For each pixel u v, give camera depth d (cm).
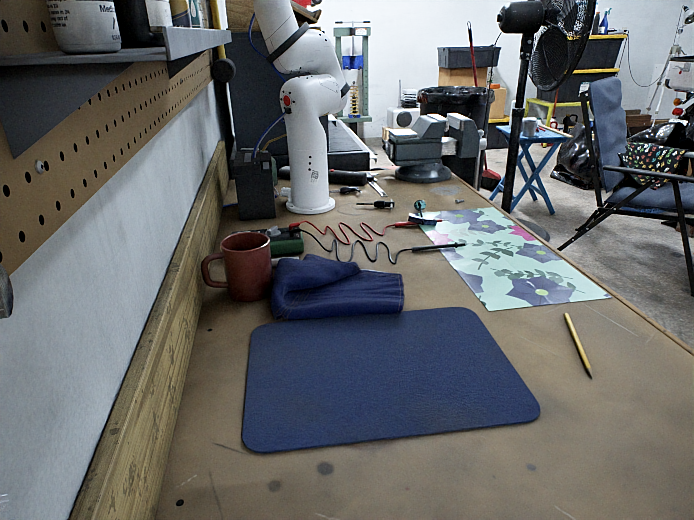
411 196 129.0
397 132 139.6
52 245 33.4
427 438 52.7
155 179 64.0
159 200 65.1
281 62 107.7
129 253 50.2
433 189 134.2
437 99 335.5
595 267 285.2
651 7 577.5
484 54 518.9
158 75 61.4
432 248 96.9
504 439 52.4
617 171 252.3
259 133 151.8
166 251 66.5
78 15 23.6
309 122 109.6
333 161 156.5
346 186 138.4
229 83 144.2
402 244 100.3
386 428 53.7
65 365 33.8
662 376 61.2
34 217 26.9
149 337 50.4
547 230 338.3
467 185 137.0
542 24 276.2
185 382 62.0
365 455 50.8
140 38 34.0
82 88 24.4
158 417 48.4
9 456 26.3
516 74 585.3
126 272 48.7
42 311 31.2
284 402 57.8
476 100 331.8
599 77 546.8
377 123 583.0
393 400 57.7
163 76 64.3
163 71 64.6
